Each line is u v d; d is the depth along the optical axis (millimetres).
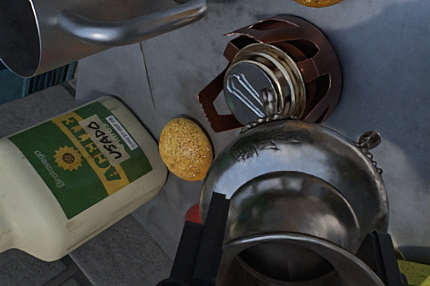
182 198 565
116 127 530
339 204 167
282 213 157
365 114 339
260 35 302
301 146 173
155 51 479
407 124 319
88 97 622
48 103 778
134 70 520
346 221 167
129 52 512
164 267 644
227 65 380
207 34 416
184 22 302
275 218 155
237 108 350
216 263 130
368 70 322
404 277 148
